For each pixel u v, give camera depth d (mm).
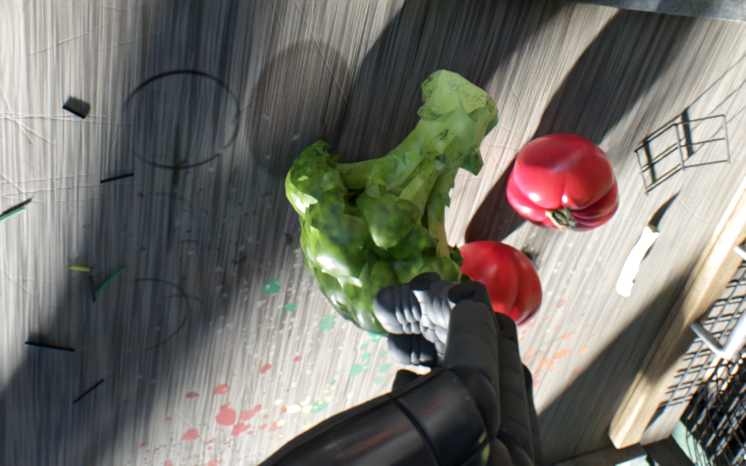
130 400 396
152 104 306
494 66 386
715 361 2207
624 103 456
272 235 379
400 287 169
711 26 454
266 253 384
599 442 736
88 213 320
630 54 433
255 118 334
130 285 353
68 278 334
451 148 311
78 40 277
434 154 300
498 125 413
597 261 547
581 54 412
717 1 409
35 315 337
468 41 368
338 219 263
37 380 358
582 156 372
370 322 250
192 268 366
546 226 396
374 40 341
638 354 669
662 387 678
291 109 340
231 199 353
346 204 269
